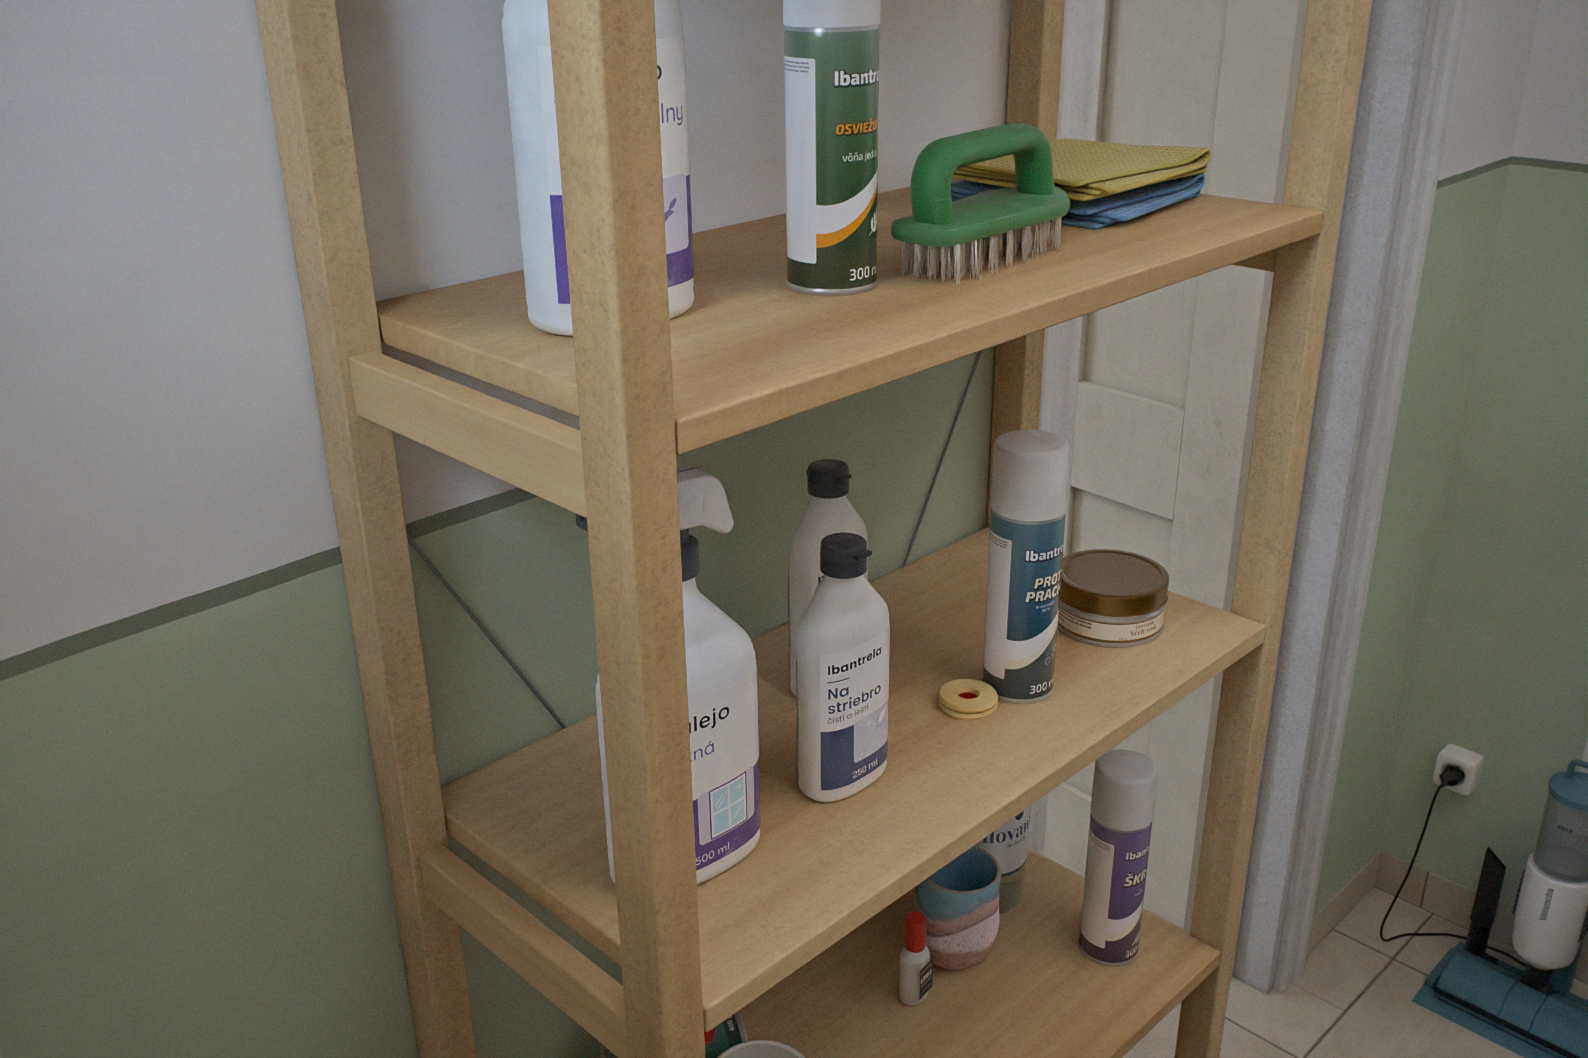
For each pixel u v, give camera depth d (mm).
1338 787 2373
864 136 822
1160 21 2007
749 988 818
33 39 692
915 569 1310
